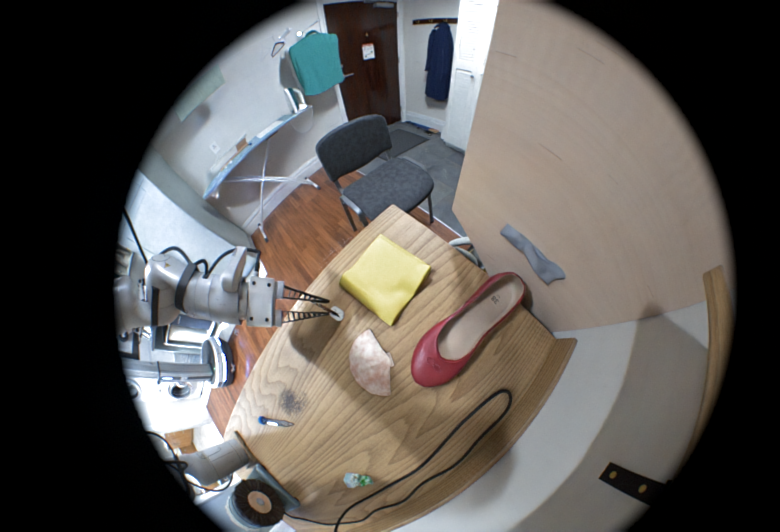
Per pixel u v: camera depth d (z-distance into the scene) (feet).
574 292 0.727
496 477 0.532
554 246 0.653
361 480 0.657
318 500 0.561
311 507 0.505
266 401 0.802
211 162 1.399
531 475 0.399
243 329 3.527
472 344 0.963
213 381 2.182
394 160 3.153
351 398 0.882
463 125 4.268
